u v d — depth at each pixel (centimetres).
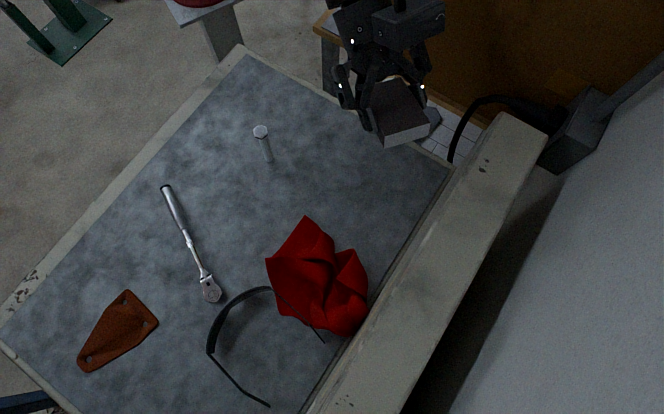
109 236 70.8
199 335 65.0
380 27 41.0
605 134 56.0
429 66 52.5
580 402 28.4
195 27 202.9
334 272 66.4
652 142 41.4
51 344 64.6
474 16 62.4
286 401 61.6
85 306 66.6
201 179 74.4
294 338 64.8
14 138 181.7
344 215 71.9
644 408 22.9
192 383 62.5
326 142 76.9
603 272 35.7
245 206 72.6
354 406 43.4
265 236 70.6
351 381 44.2
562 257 45.6
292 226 71.2
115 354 63.7
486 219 50.5
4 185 173.7
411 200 72.8
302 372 63.0
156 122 183.9
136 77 192.6
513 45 62.6
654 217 33.3
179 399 61.8
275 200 72.9
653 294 27.9
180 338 64.9
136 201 73.0
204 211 72.3
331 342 64.6
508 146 54.0
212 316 66.0
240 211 72.2
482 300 64.2
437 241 49.6
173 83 191.2
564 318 37.3
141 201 73.0
